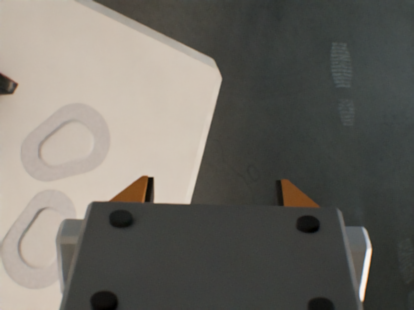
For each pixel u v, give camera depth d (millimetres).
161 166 677
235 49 1806
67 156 626
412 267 2087
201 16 1760
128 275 176
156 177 674
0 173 596
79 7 645
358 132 2007
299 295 170
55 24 631
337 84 1978
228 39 1797
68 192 627
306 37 1932
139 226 193
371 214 2011
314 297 170
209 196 1735
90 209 199
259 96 1834
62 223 225
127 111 663
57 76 629
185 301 168
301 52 1919
